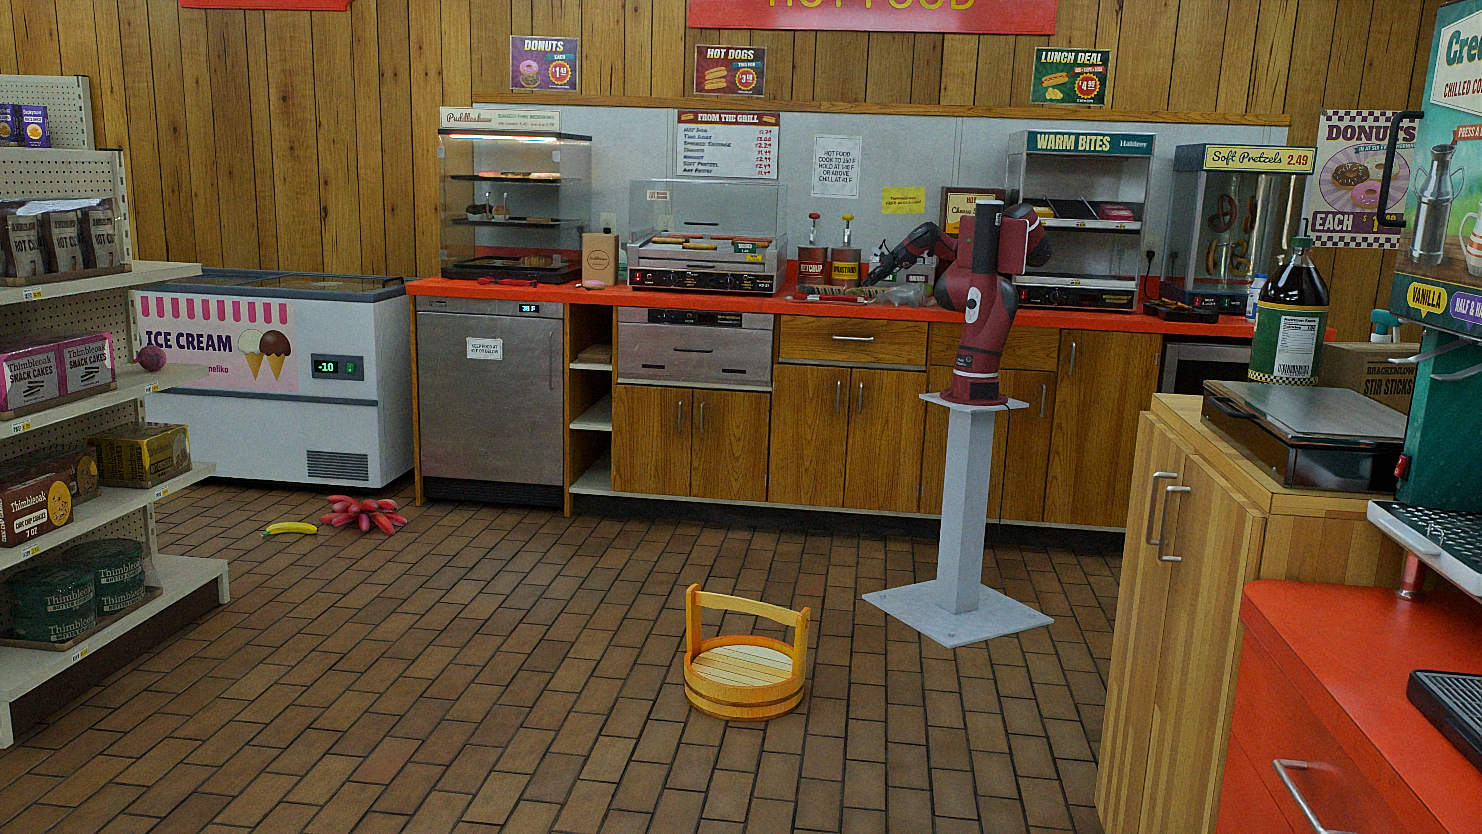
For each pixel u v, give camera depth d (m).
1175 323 3.881
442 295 4.205
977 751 2.702
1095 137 3.943
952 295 3.452
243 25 4.851
